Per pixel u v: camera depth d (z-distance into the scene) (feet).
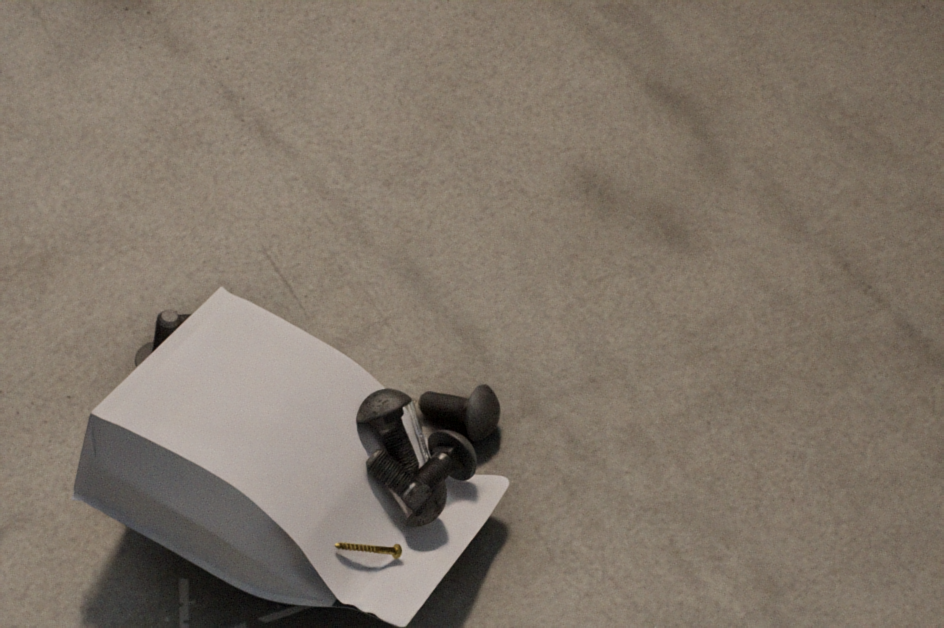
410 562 4.604
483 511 4.740
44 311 5.114
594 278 5.137
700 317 5.081
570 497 4.857
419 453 4.786
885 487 4.858
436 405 4.915
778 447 4.911
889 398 4.968
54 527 4.840
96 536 4.827
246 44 5.490
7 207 5.259
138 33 5.511
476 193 5.260
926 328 5.056
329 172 5.297
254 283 5.144
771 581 4.750
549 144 5.328
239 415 4.573
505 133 5.346
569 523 4.825
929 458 4.891
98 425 4.514
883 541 4.793
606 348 5.043
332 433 4.643
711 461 4.896
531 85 5.416
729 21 5.503
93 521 4.845
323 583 4.551
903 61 5.432
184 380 4.613
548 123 5.358
